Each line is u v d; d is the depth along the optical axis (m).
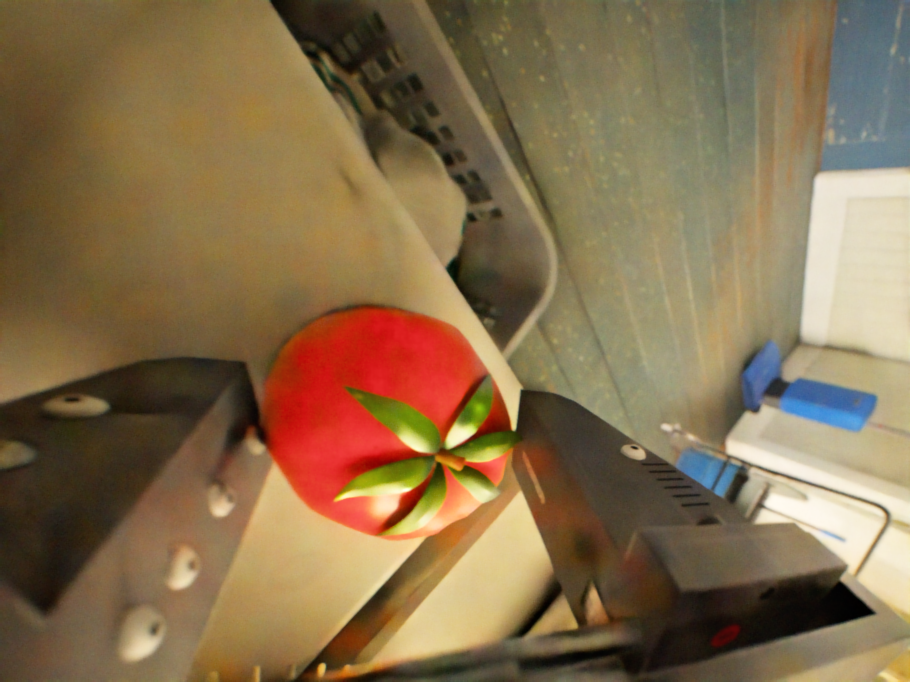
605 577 0.068
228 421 0.074
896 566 2.324
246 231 0.084
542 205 1.042
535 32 0.862
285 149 0.083
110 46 0.065
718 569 0.054
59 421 0.057
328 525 0.122
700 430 2.213
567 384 1.367
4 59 0.059
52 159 0.065
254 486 0.085
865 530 2.245
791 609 0.066
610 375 1.500
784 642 0.055
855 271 2.148
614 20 0.966
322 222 0.092
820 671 0.054
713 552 0.057
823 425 2.337
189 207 0.077
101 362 0.078
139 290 0.077
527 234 0.811
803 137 1.715
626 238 1.276
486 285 0.928
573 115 0.994
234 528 0.075
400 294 0.109
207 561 0.064
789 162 1.721
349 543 0.129
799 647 0.055
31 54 0.061
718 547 0.059
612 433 0.102
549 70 0.913
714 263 1.654
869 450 2.165
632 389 1.630
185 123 0.073
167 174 0.074
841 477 2.125
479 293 0.929
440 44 0.564
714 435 2.367
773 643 0.054
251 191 0.082
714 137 1.356
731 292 1.837
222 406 0.072
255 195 0.083
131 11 0.065
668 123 1.201
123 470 0.052
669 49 1.100
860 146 1.747
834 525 2.409
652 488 0.083
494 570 0.184
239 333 0.090
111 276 0.074
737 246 1.716
